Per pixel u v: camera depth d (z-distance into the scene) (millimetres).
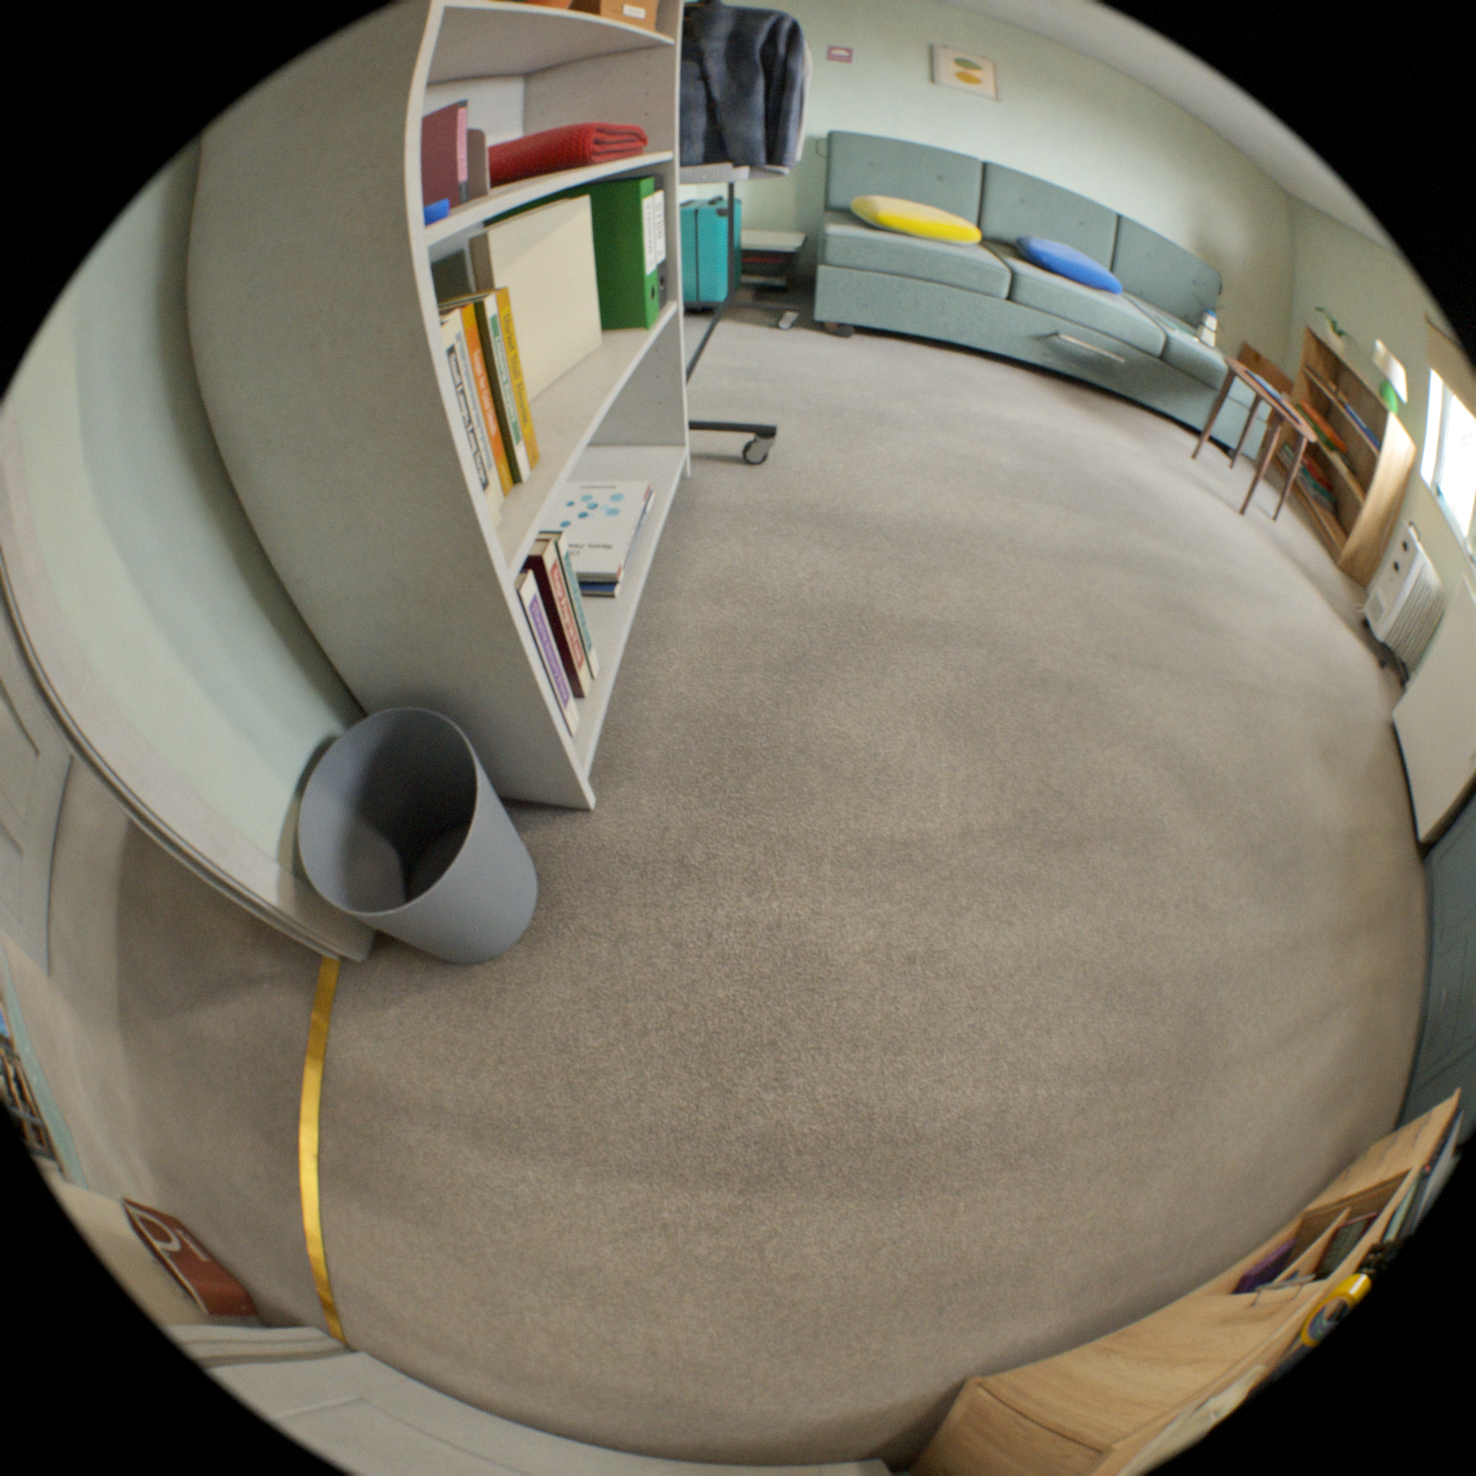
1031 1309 494
